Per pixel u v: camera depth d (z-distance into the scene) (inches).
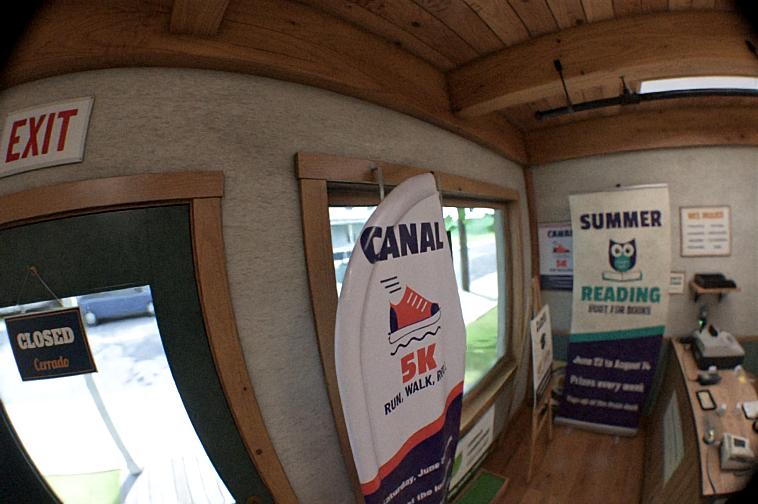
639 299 54.41
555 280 81.12
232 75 22.04
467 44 36.12
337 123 32.12
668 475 19.60
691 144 38.02
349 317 20.99
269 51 22.23
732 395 15.51
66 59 6.54
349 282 21.37
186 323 19.86
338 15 27.71
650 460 33.99
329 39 27.53
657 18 14.40
